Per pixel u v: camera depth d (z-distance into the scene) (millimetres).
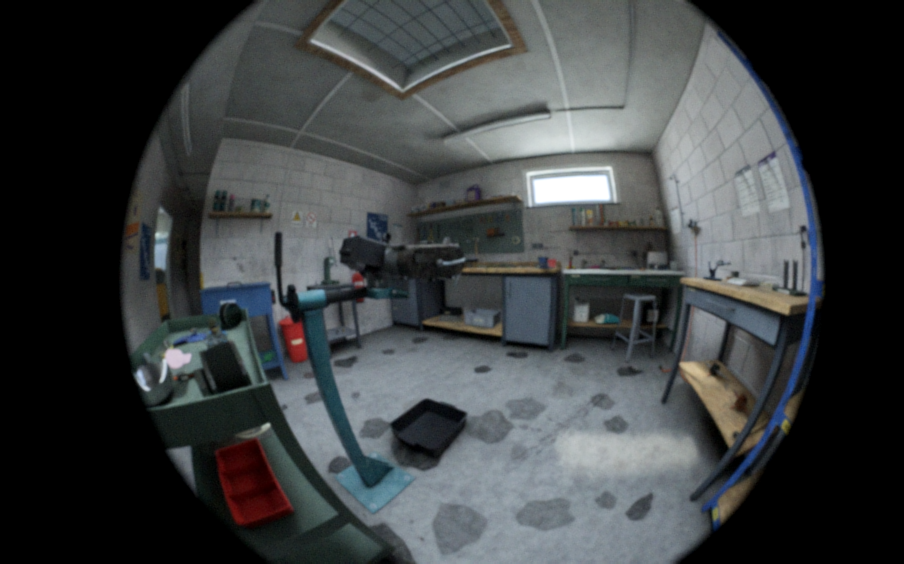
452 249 898
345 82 945
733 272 581
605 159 2147
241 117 641
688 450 392
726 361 583
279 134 1213
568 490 524
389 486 574
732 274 589
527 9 439
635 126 1389
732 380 407
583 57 756
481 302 3193
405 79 1211
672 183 1454
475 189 2880
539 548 249
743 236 485
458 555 249
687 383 935
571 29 525
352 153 2142
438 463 776
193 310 1499
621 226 2006
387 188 3080
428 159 2665
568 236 2526
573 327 2574
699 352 986
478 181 3054
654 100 888
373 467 597
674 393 910
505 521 418
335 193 2268
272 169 1410
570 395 1302
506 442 928
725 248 714
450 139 2095
